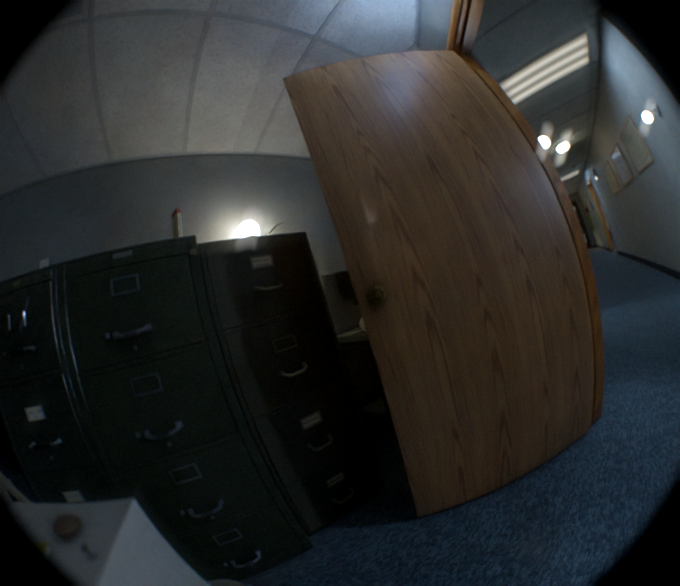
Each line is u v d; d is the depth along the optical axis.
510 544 0.311
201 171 1.461
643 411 0.336
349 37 0.843
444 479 0.620
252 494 0.559
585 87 0.915
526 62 0.897
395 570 0.394
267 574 0.428
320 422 0.828
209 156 1.516
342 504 0.764
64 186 0.824
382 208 0.695
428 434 0.641
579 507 0.261
